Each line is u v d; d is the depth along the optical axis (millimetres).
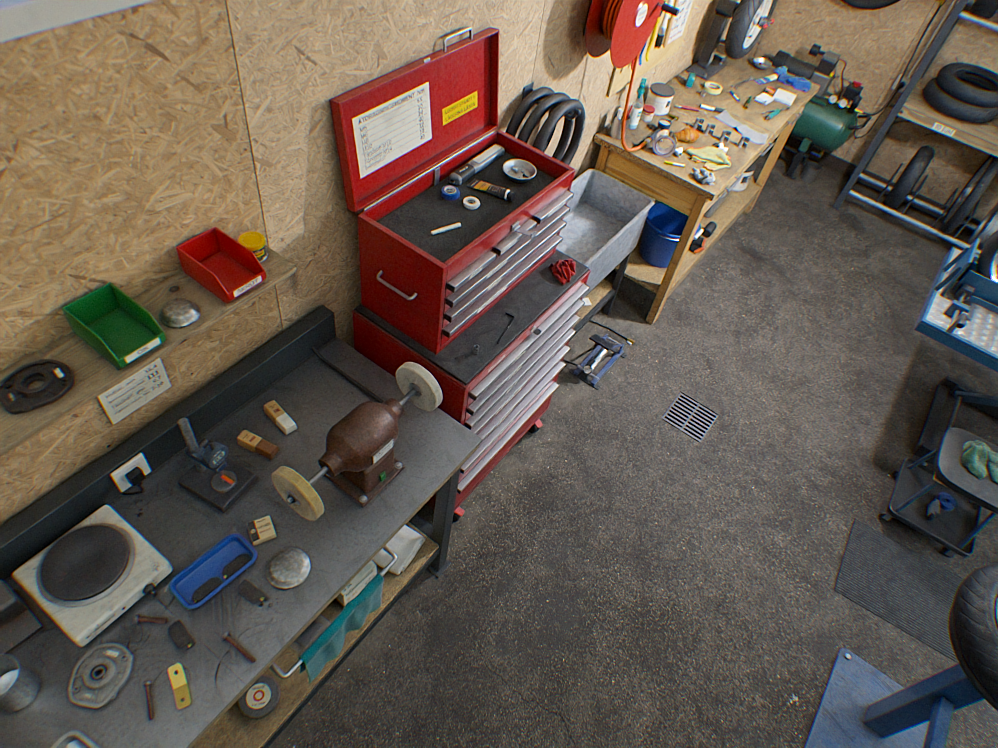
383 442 1669
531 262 2202
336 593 1635
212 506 1711
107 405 1573
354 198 1813
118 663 1445
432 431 1949
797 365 3590
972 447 2712
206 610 1546
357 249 2077
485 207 2035
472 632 2457
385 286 1966
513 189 2115
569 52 2526
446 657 2389
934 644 2667
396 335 2047
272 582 1601
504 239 1971
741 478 3064
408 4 1692
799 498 3037
